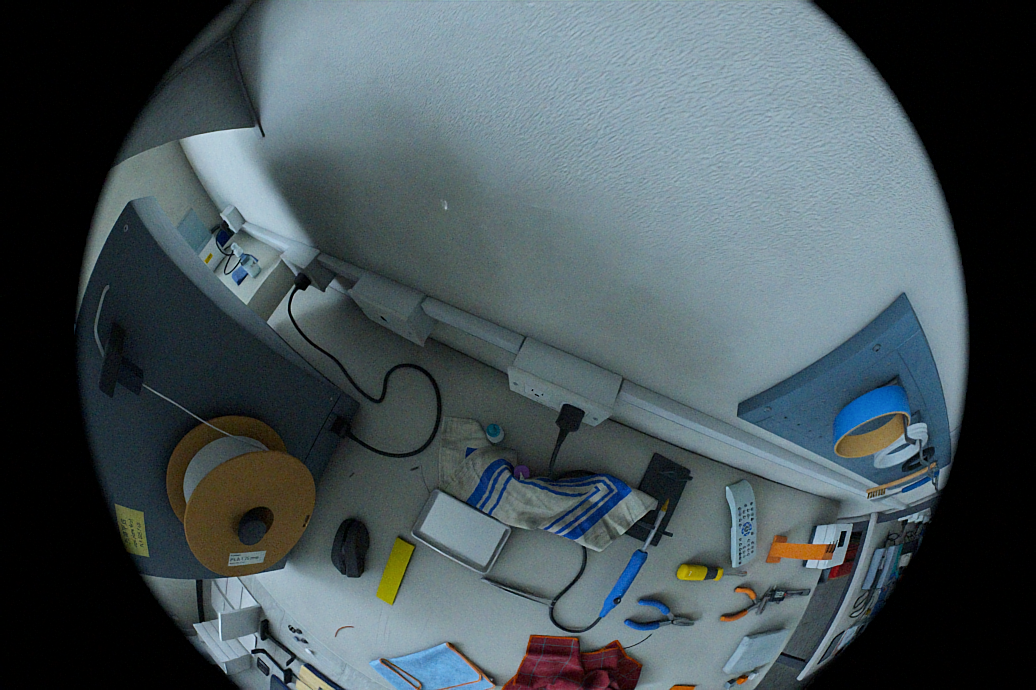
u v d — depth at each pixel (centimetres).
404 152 15.4
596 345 26.2
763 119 5.4
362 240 29.2
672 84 6.5
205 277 17.8
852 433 12.1
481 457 36.8
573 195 14.0
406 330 35.1
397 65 9.2
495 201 16.7
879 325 6.2
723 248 11.7
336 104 12.3
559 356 30.0
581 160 11.9
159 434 7.6
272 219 37.6
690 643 21.2
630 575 26.9
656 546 32.4
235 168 25.2
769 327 13.6
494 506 33.5
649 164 10.3
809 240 7.9
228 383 16.9
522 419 42.5
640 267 16.0
